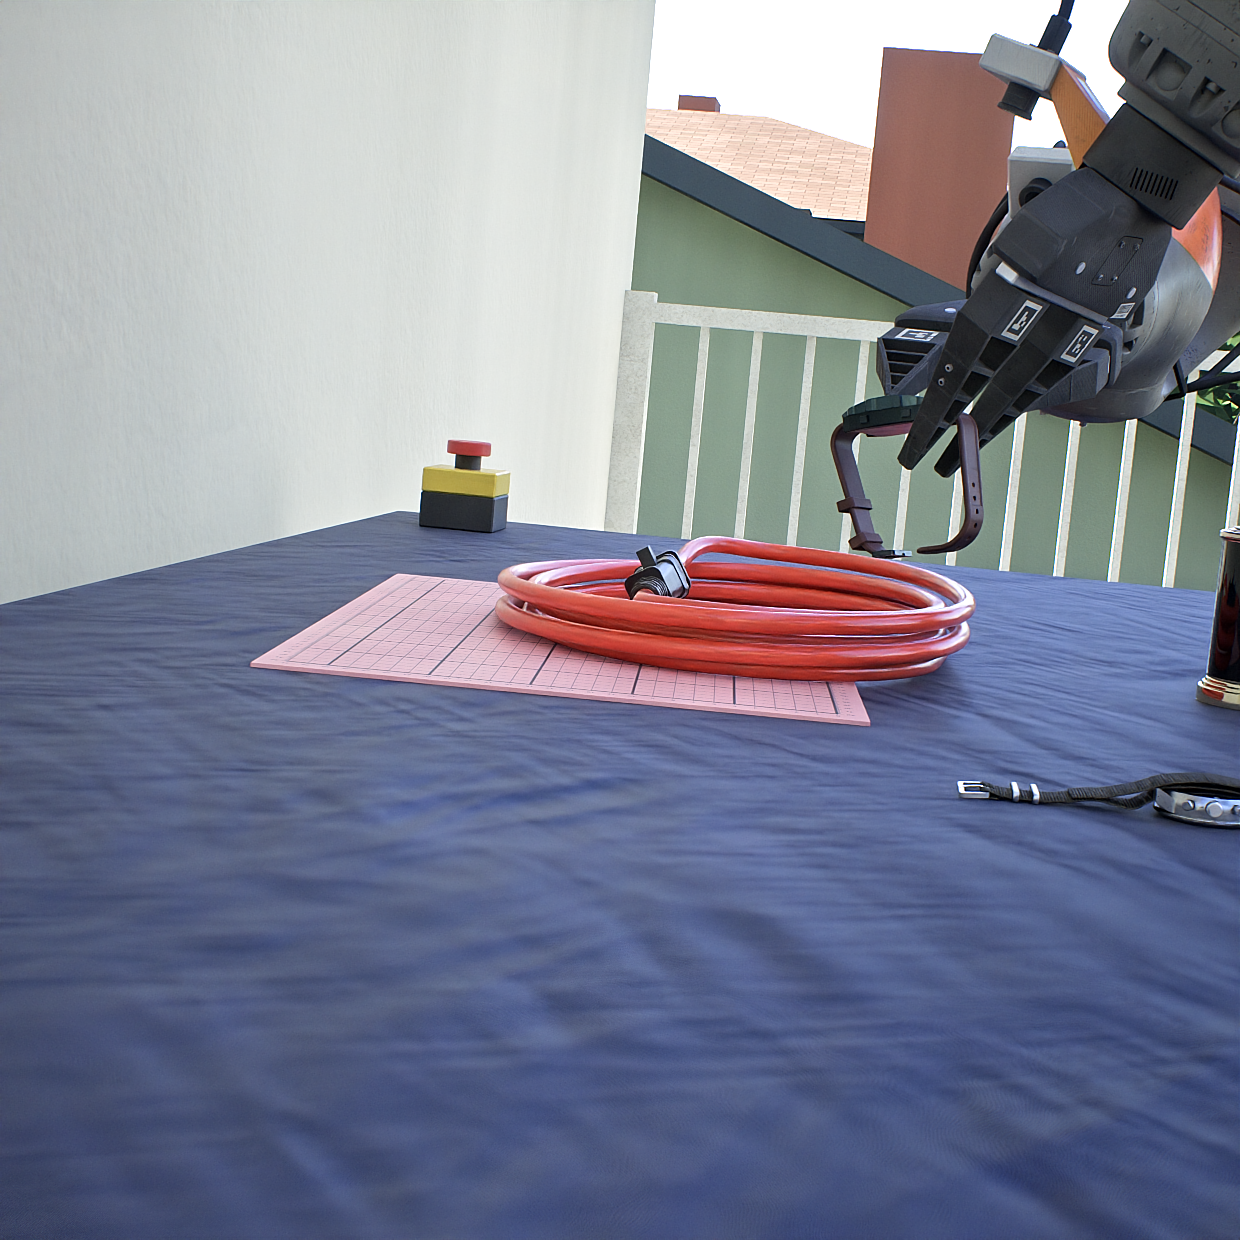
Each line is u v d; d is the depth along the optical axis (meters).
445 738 0.865
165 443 1.638
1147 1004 0.568
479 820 0.719
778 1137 0.444
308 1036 0.482
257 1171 0.402
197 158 1.644
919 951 0.602
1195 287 1.191
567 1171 0.415
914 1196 0.418
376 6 2.128
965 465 0.924
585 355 3.816
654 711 0.979
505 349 3.027
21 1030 0.469
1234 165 0.868
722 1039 0.506
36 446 1.390
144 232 1.546
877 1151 0.441
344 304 2.124
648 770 0.835
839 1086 0.480
